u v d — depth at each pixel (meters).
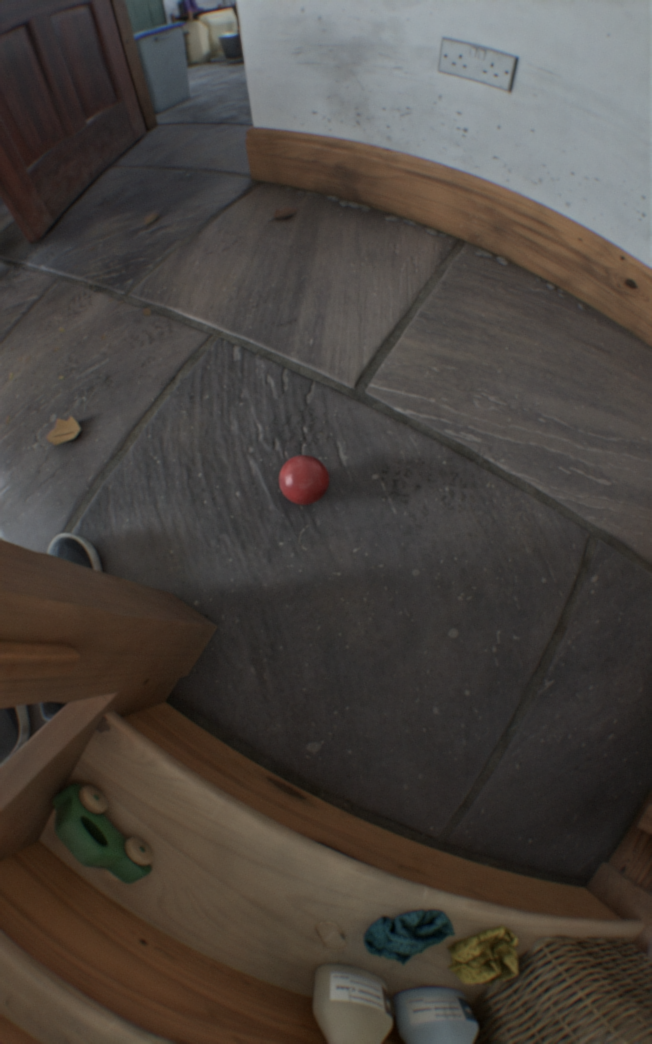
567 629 0.550
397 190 0.766
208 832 0.311
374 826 0.462
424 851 0.430
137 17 1.512
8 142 0.551
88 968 0.148
